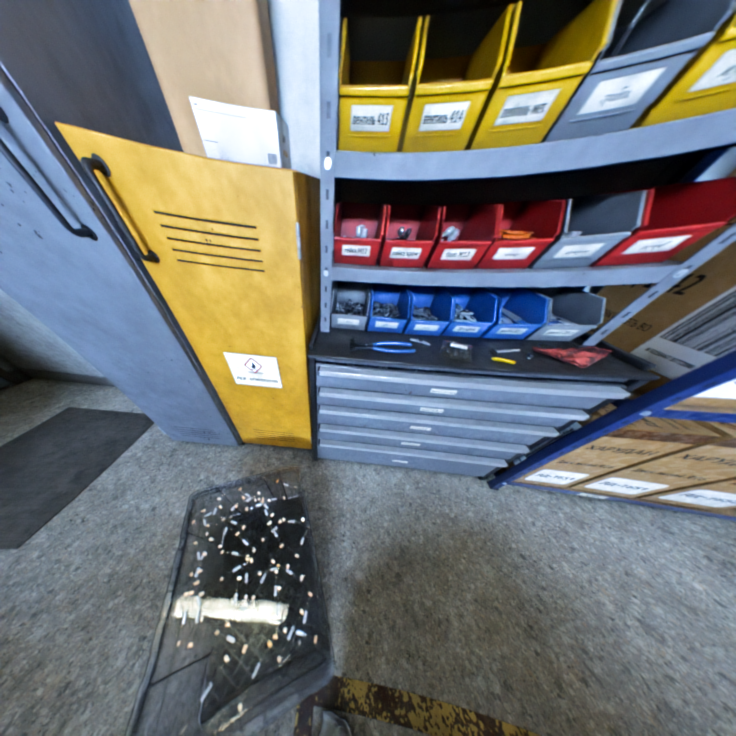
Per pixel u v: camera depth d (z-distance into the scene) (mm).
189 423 1044
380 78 568
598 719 703
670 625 854
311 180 565
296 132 658
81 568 858
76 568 859
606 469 913
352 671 698
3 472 1110
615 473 931
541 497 1122
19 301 655
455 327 750
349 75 565
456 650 743
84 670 707
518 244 582
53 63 448
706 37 426
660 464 857
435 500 1072
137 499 1023
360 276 638
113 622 763
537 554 946
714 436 731
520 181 692
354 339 707
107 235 504
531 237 624
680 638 837
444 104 452
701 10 446
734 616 897
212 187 444
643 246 587
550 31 564
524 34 564
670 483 935
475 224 654
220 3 478
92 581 832
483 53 488
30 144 432
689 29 452
